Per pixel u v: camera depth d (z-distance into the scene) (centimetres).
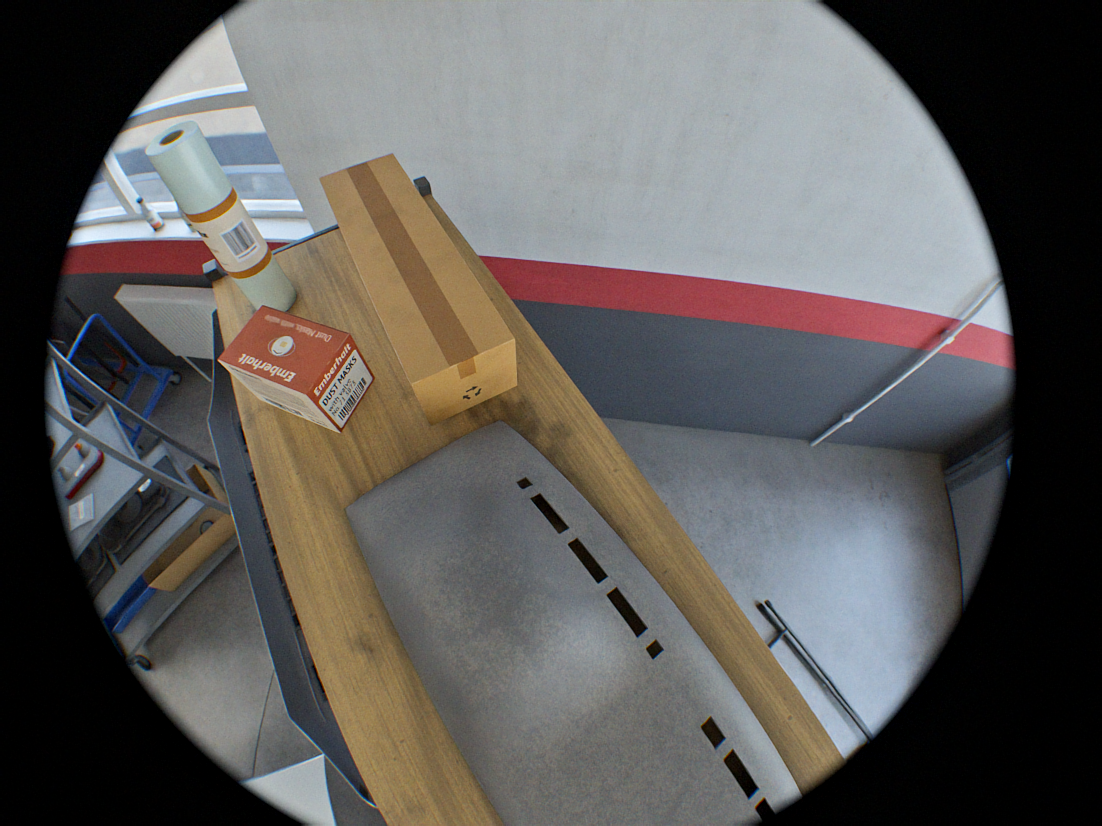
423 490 60.3
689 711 46.0
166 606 196.6
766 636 211.9
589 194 138.7
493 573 46.2
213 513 222.6
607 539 58.5
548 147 126.1
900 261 139.5
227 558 229.7
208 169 61.0
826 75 94.1
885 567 227.2
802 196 126.5
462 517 52.0
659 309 182.3
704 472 258.8
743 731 45.7
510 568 46.9
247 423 75.9
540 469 63.2
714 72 100.4
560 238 156.2
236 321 88.1
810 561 231.0
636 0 88.7
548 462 67.0
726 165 122.5
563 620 45.5
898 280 147.0
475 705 41.9
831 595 221.0
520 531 52.2
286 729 187.6
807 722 52.4
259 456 72.7
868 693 192.8
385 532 56.9
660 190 133.7
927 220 122.5
